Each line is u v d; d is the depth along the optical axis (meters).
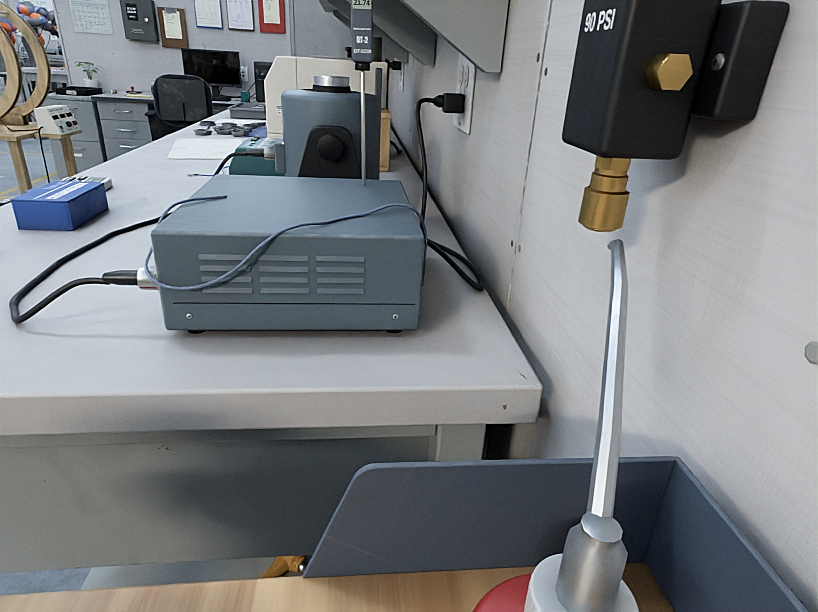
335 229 0.513
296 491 0.625
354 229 0.516
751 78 0.255
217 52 4.875
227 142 1.639
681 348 0.320
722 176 0.287
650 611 0.288
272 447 0.596
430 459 0.593
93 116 4.597
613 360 0.179
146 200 0.992
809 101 0.235
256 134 1.840
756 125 0.264
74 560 0.634
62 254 0.720
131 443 0.521
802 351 0.237
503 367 0.510
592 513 0.166
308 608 0.279
